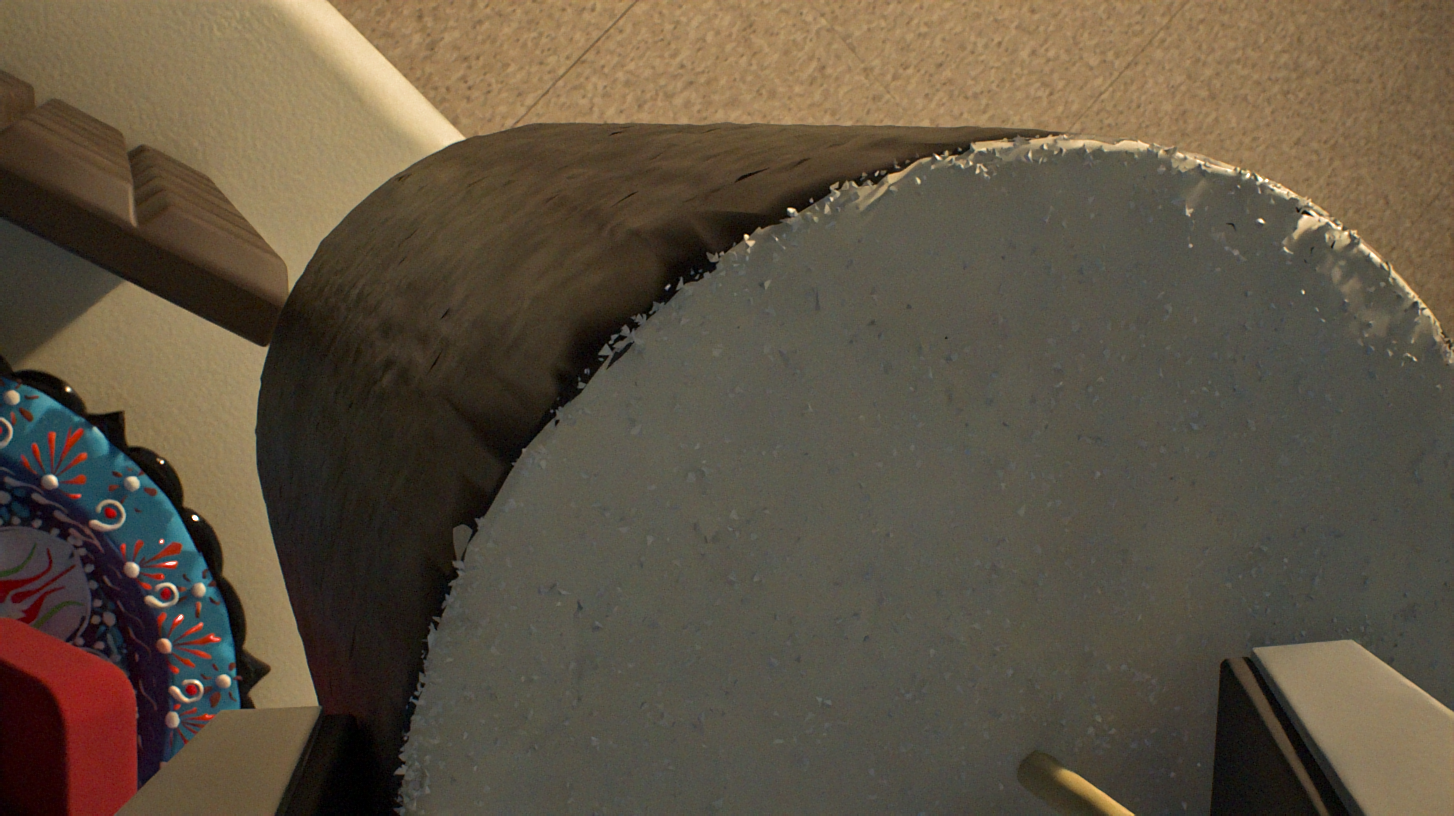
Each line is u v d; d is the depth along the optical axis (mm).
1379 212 1399
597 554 86
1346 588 104
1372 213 1397
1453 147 1412
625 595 89
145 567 365
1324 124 1359
